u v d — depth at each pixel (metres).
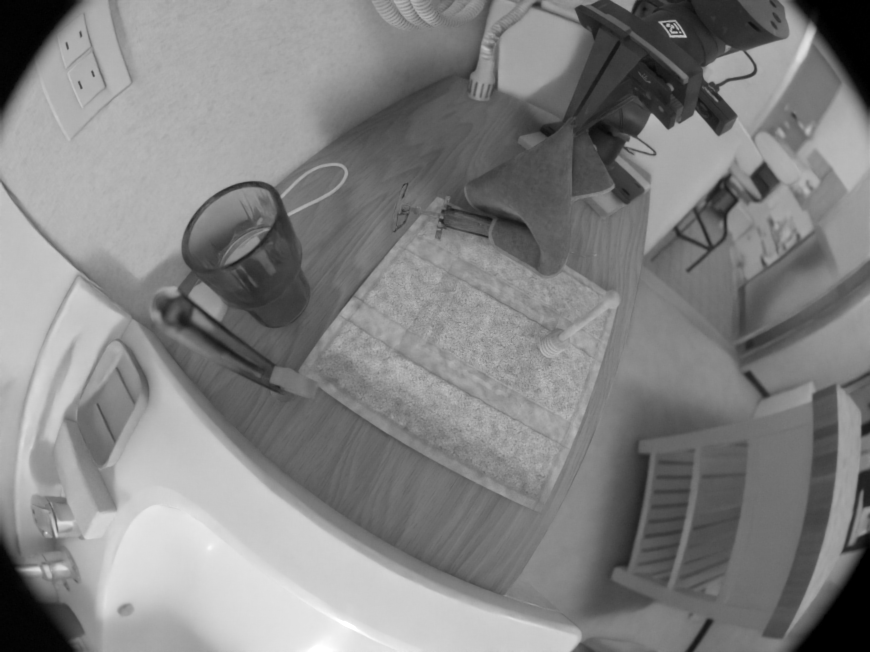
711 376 1.200
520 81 0.451
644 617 0.702
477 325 0.278
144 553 0.153
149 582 0.154
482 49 0.352
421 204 0.332
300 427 0.231
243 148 0.255
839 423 0.181
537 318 0.288
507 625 0.149
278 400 0.237
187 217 0.239
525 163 0.236
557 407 0.256
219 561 0.242
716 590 0.682
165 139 0.161
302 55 0.227
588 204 0.369
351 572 0.160
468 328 0.276
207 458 0.175
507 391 0.258
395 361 0.258
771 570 0.197
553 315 0.291
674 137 0.359
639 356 1.191
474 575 0.197
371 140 0.373
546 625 0.149
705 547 0.551
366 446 0.233
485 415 0.248
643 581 0.637
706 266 1.519
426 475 0.229
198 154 0.207
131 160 0.139
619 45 0.119
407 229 0.316
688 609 0.379
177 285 0.270
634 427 1.065
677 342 1.248
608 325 0.294
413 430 0.238
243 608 0.222
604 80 0.147
